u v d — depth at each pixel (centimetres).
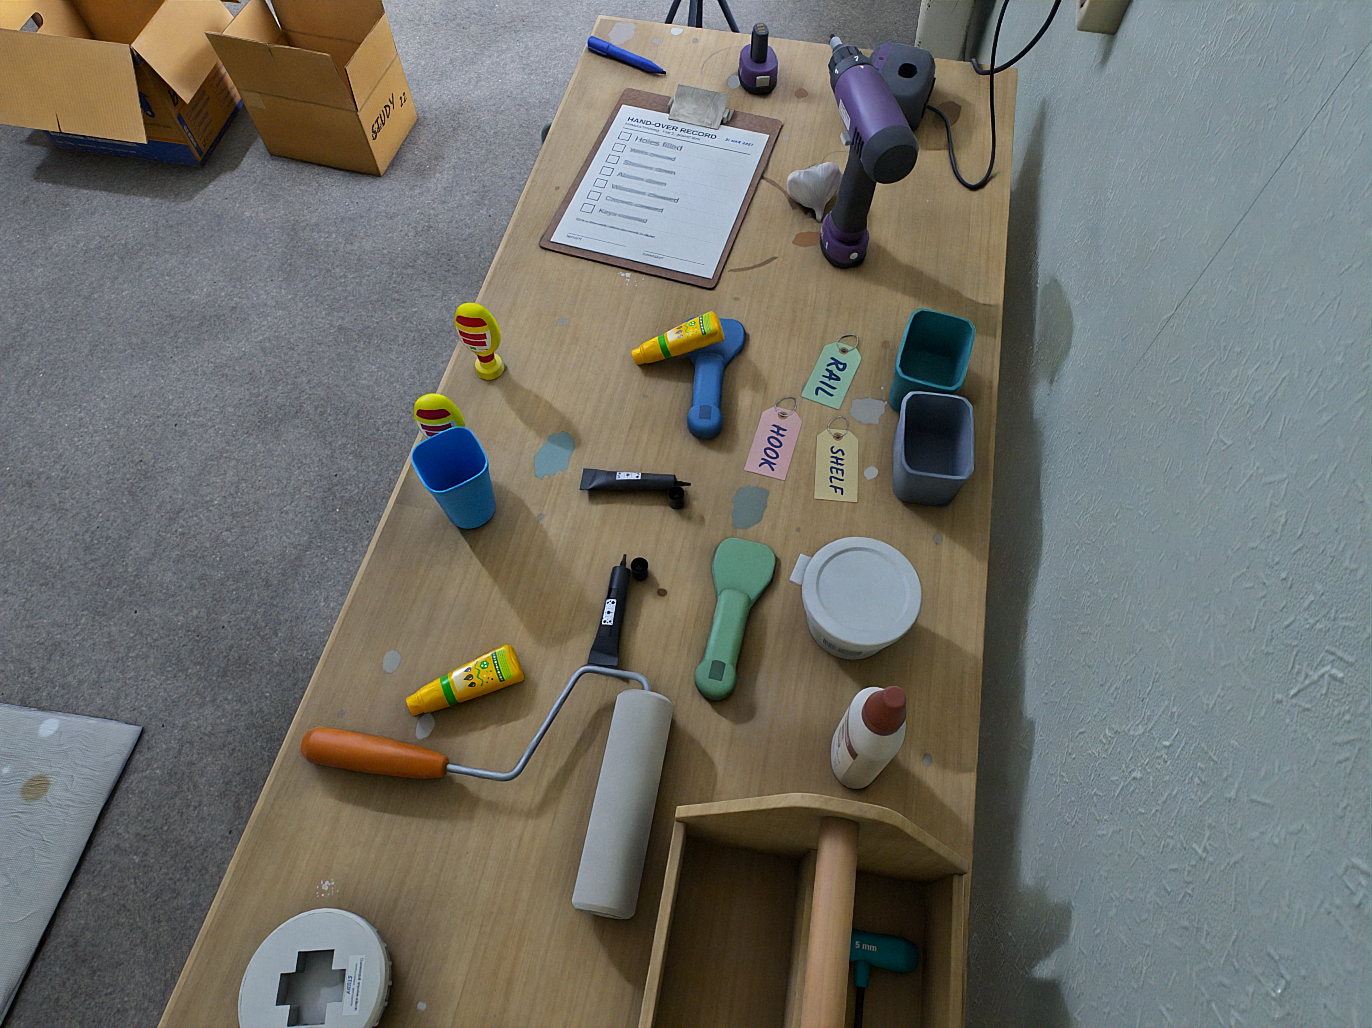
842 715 81.0
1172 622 58.0
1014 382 113.4
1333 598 42.3
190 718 160.1
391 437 189.3
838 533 90.1
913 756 79.2
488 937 72.3
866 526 90.4
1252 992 43.0
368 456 187.0
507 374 100.0
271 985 67.7
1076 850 66.6
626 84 124.4
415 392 195.0
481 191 225.4
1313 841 40.6
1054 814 72.2
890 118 87.9
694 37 129.5
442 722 80.8
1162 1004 50.8
